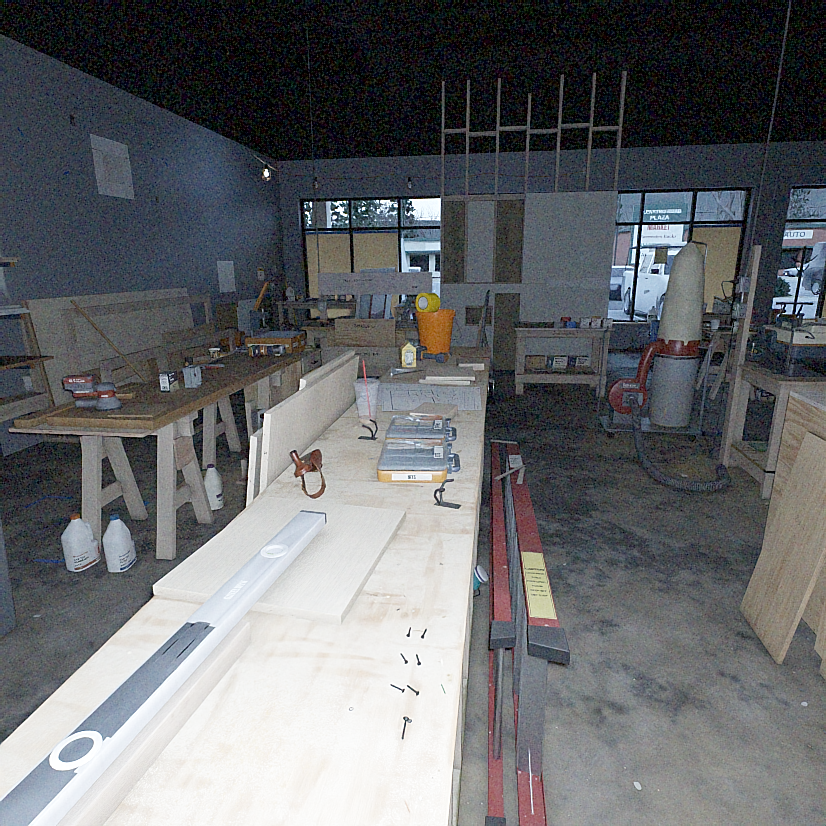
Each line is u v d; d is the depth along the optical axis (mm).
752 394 6095
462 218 7702
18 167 4582
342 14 4801
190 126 7089
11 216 4531
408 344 3081
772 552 2281
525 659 1590
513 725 1851
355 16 4782
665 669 2098
